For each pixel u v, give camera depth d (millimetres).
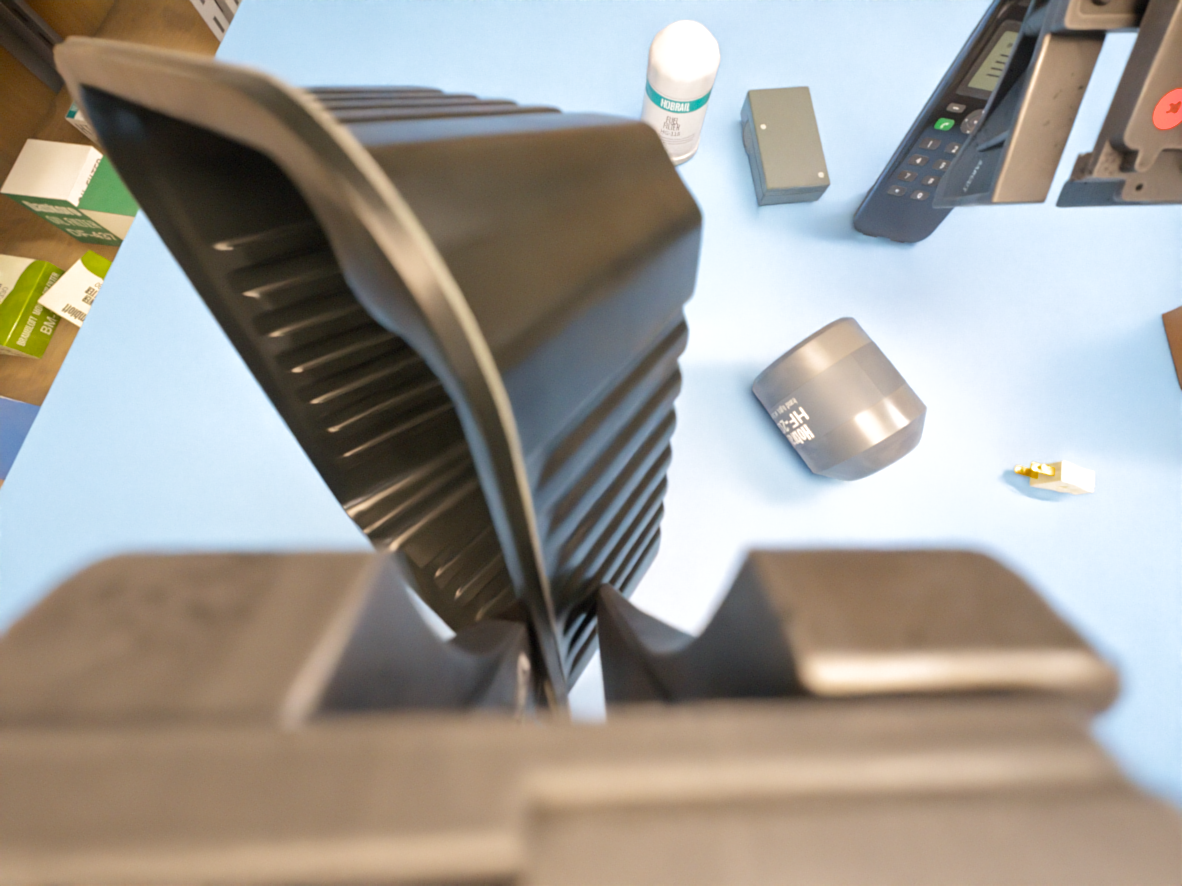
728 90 435
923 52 456
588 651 147
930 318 382
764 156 386
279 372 163
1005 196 179
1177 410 370
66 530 318
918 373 370
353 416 190
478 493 234
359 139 59
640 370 100
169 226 125
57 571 311
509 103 109
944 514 342
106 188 697
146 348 352
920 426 283
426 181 58
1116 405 369
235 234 135
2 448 597
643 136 89
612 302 76
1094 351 380
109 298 362
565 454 82
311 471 334
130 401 342
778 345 372
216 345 355
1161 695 316
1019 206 414
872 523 339
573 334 69
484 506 229
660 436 128
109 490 326
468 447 239
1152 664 321
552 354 66
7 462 592
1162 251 407
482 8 450
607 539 121
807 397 291
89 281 730
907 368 370
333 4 445
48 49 829
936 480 348
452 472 230
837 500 342
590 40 445
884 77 446
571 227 73
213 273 137
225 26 721
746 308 379
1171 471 357
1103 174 160
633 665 73
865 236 400
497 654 68
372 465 209
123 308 360
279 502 328
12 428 603
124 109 102
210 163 123
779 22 459
